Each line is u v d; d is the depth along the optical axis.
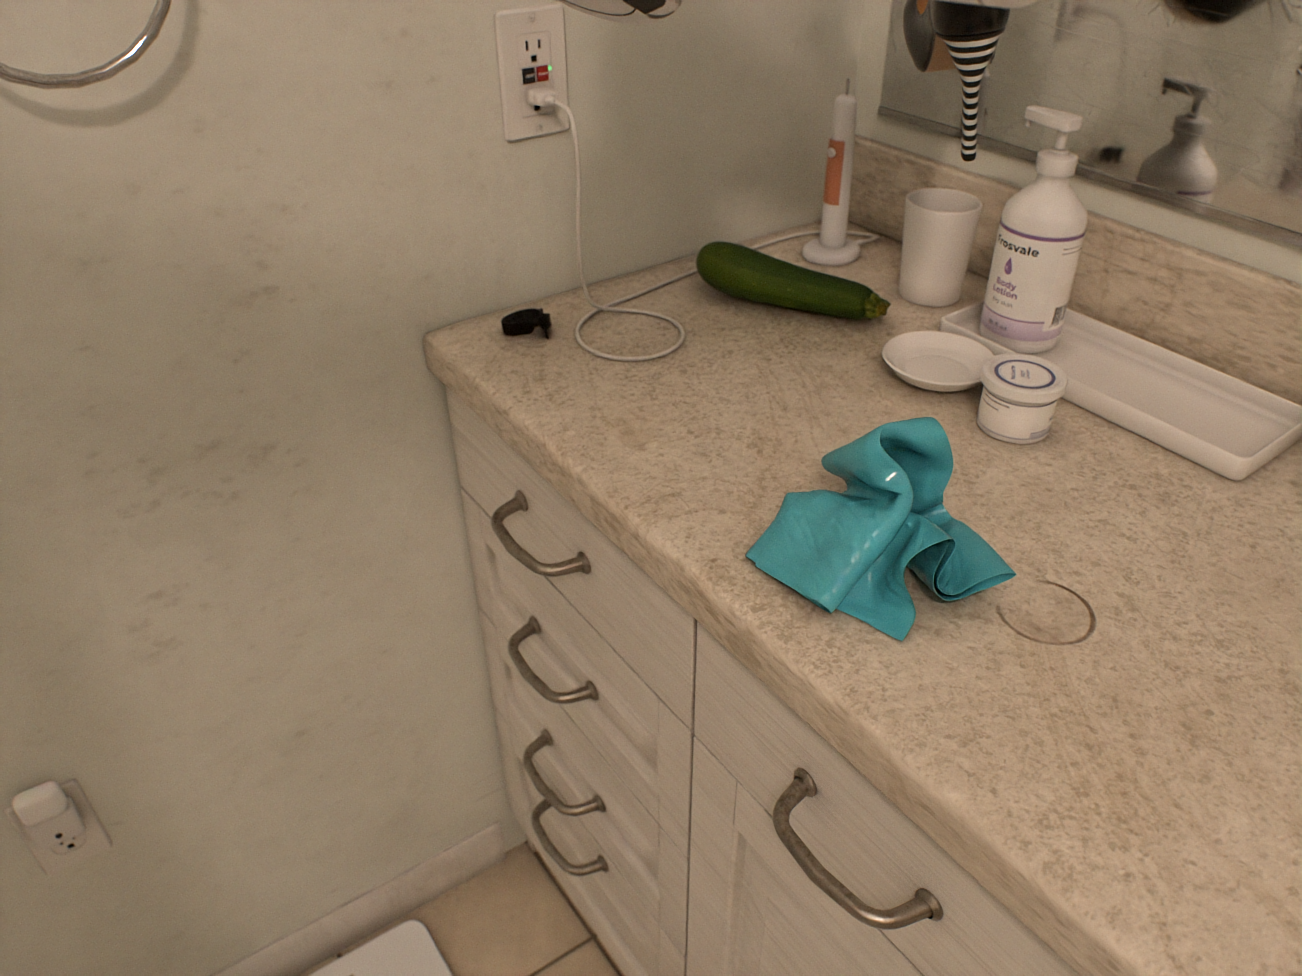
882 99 1.078
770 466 0.745
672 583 0.673
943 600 0.620
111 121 0.702
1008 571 0.592
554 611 0.937
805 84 1.067
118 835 1.016
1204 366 0.825
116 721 0.949
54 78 0.626
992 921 0.524
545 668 1.021
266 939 1.231
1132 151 0.860
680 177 1.031
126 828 1.018
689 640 0.715
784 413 0.808
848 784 0.600
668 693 0.780
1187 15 0.778
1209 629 0.594
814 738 0.615
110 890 1.045
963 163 1.025
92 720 0.933
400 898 1.332
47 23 0.649
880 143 1.097
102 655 0.906
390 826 1.264
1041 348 0.876
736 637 0.624
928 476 0.638
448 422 1.011
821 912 0.690
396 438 0.983
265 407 0.884
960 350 0.876
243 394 0.866
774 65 1.030
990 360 0.776
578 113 0.924
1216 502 0.701
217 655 0.982
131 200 0.736
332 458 0.951
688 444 0.772
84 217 0.722
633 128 0.968
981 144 0.988
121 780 0.986
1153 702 0.546
